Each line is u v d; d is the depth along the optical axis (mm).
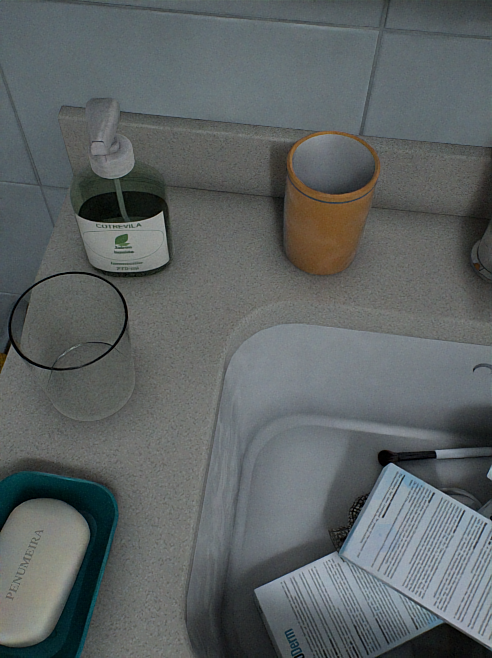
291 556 636
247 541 643
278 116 584
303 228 547
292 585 589
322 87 554
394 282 591
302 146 541
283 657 560
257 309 576
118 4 519
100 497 473
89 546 466
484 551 558
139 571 463
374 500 573
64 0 524
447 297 583
